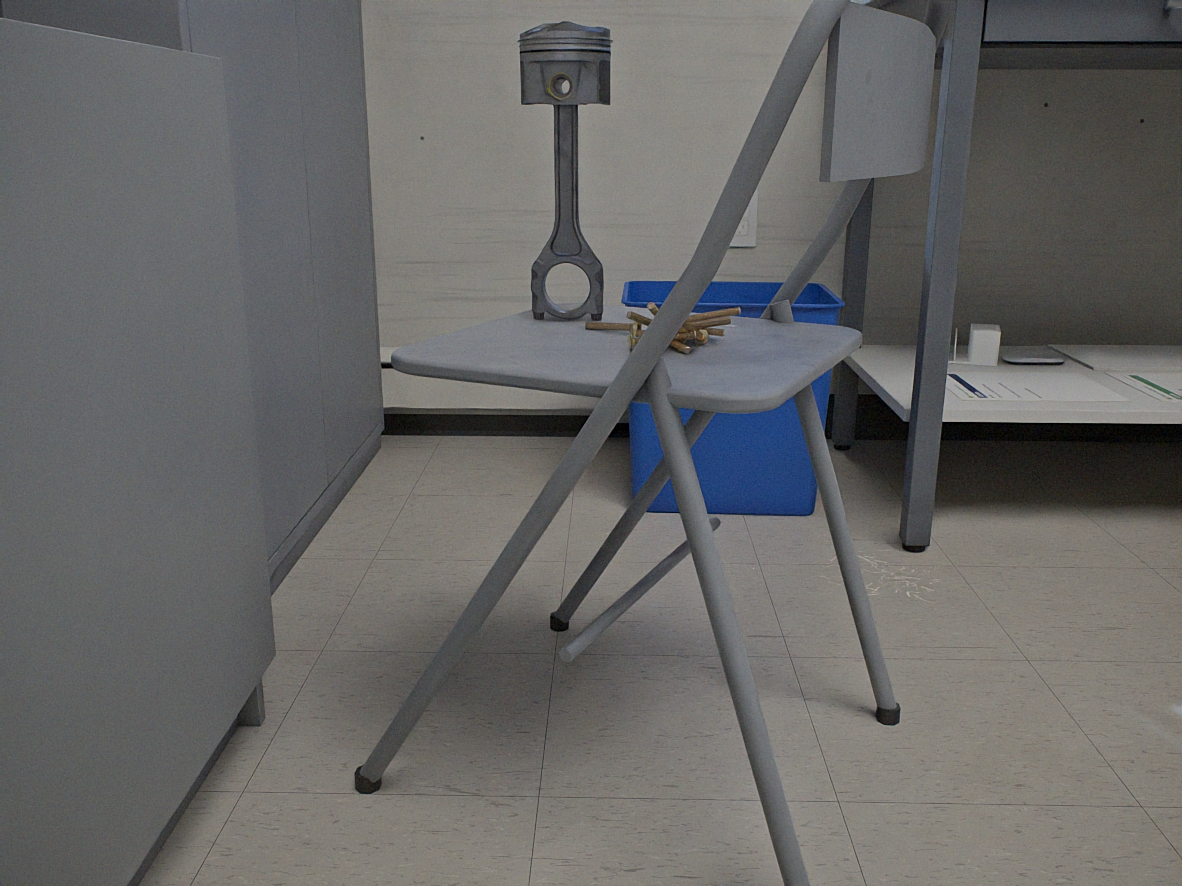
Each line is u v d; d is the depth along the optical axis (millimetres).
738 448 1816
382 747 1051
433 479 2044
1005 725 1204
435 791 1081
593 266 1120
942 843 1004
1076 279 2213
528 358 956
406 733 1039
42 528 696
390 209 2206
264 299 1459
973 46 1474
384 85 2135
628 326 1066
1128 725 1204
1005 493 1974
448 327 2274
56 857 717
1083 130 2128
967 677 1309
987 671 1324
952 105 1496
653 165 2168
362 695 1264
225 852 989
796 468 1822
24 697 676
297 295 1611
